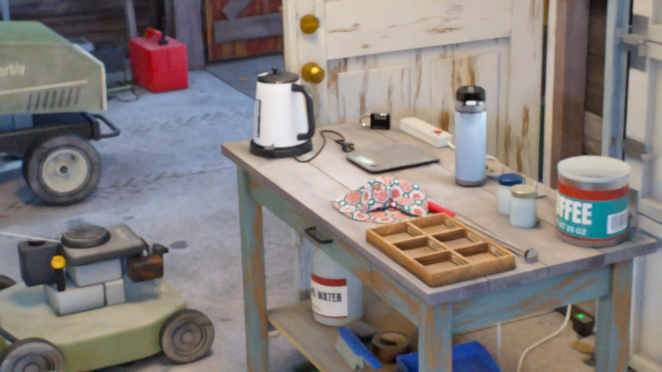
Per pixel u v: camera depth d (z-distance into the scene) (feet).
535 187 10.122
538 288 9.023
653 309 12.336
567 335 13.457
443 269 8.699
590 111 13.359
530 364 12.845
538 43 13.312
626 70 12.210
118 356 12.734
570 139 13.449
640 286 12.394
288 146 11.247
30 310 13.163
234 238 16.397
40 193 17.496
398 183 10.025
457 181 10.407
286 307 12.306
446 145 11.452
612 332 9.412
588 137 13.462
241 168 11.589
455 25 12.823
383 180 10.113
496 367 10.864
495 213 9.777
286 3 12.016
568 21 12.973
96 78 18.032
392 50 12.606
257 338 12.170
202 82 24.296
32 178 17.381
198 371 12.883
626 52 11.852
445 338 8.711
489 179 10.553
